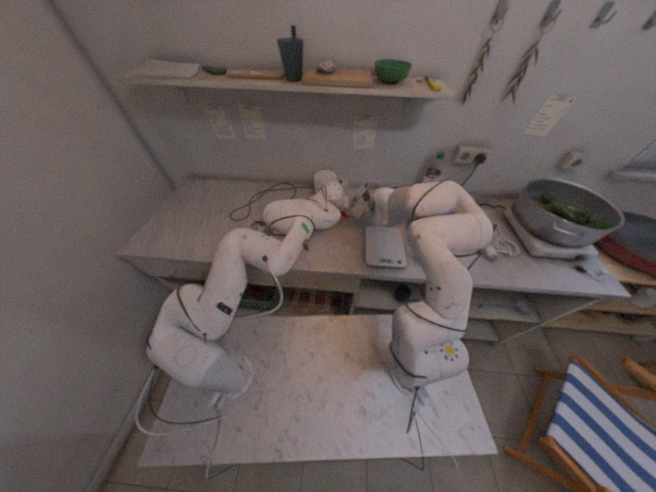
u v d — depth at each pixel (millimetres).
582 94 822
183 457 581
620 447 949
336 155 1097
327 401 667
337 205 868
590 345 1510
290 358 742
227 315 479
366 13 706
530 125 917
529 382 1358
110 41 818
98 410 1009
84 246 905
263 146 1092
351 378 708
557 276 863
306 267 868
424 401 644
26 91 710
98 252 959
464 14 690
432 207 498
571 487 898
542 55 748
